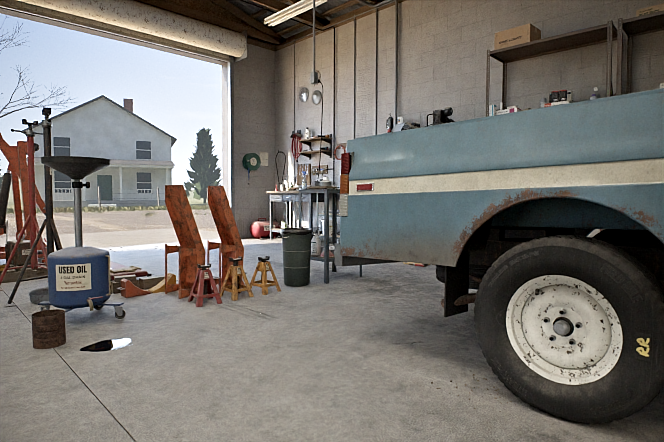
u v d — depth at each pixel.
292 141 7.795
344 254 2.171
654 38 4.022
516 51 4.694
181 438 1.384
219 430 1.435
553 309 1.557
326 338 2.379
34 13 5.398
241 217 7.837
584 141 1.406
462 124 1.752
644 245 2.241
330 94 7.182
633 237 2.438
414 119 6.011
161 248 6.357
